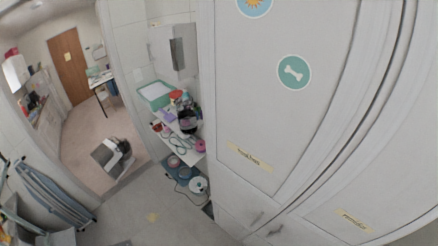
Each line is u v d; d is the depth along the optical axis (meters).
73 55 2.380
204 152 1.157
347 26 0.093
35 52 1.403
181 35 0.625
